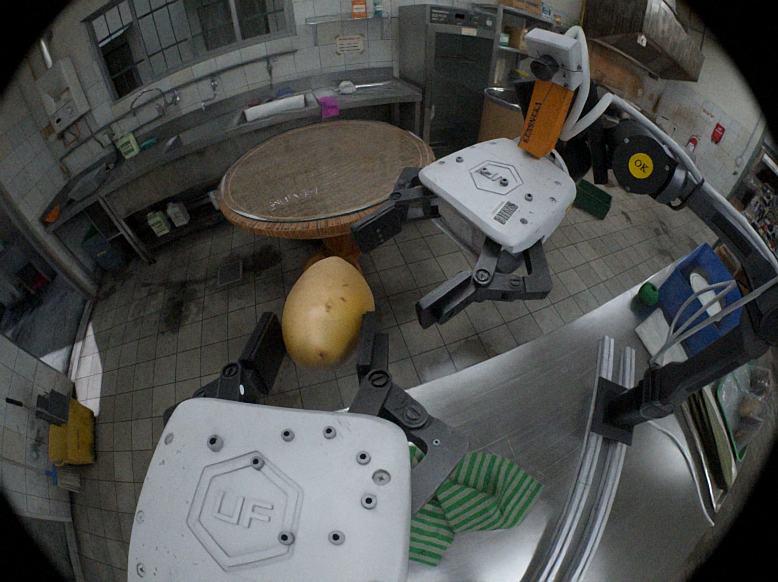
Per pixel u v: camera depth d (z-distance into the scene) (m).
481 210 0.167
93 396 1.209
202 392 0.117
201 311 1.616
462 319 1.525
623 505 0.310
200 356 1.428
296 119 1.488
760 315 0.096
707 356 0.201
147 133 1.503
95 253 1.651
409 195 0.207
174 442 0.076
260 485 0.068
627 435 0.372
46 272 1.822
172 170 1.413
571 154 0.182
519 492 0.379
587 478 0.349
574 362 0.519
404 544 0.056
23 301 1.736
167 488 0.061
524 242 0.158
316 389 1.323
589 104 0.146
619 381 0.471
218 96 1.598
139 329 1.538
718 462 0.242
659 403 0.275
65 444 0.846
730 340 0.160
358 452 0.076
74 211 1.193
